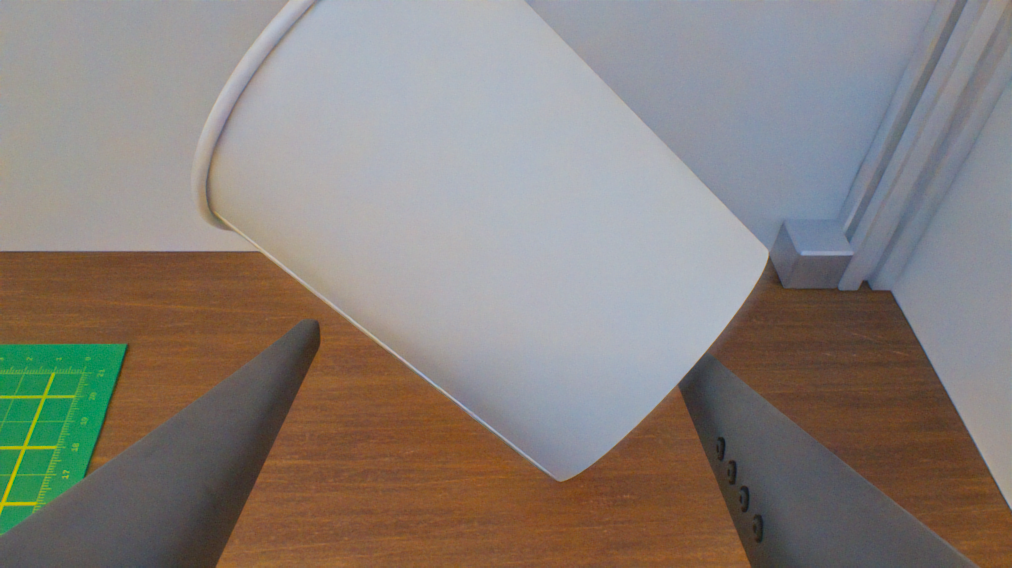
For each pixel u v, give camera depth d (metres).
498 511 0.318
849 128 0.382
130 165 0.368
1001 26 0.321
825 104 0.371
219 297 0.388
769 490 0.105
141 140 0.359
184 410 0.120
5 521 0.298
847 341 0.396
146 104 0.346
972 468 0.347
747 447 0.115
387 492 0.321
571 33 0.337
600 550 0.309
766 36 0.344
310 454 0.331
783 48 0.348
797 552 0.093
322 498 0.317
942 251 0.380
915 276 0.401
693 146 0.383
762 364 0.381
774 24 0.340
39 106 0.343
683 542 0.314
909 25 0.344
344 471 0.326
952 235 0.372
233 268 0.402
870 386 0.376
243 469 0.114
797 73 0.358
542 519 0.317
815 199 0.413
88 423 0.331
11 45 0.322
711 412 0.129
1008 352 0.335
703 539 0.316
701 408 0.135
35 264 0.395
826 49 0.350
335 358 0.367
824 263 0.406
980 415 0.353
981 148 0.352
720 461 0.122
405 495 0.320
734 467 0.115
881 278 0.415
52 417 0.331
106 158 0.364
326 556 0.300
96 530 0.089
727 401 0.129
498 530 0.313
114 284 0.389
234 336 0.372
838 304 0.414
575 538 0.312
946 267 0.377
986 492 0.339
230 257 0.408
